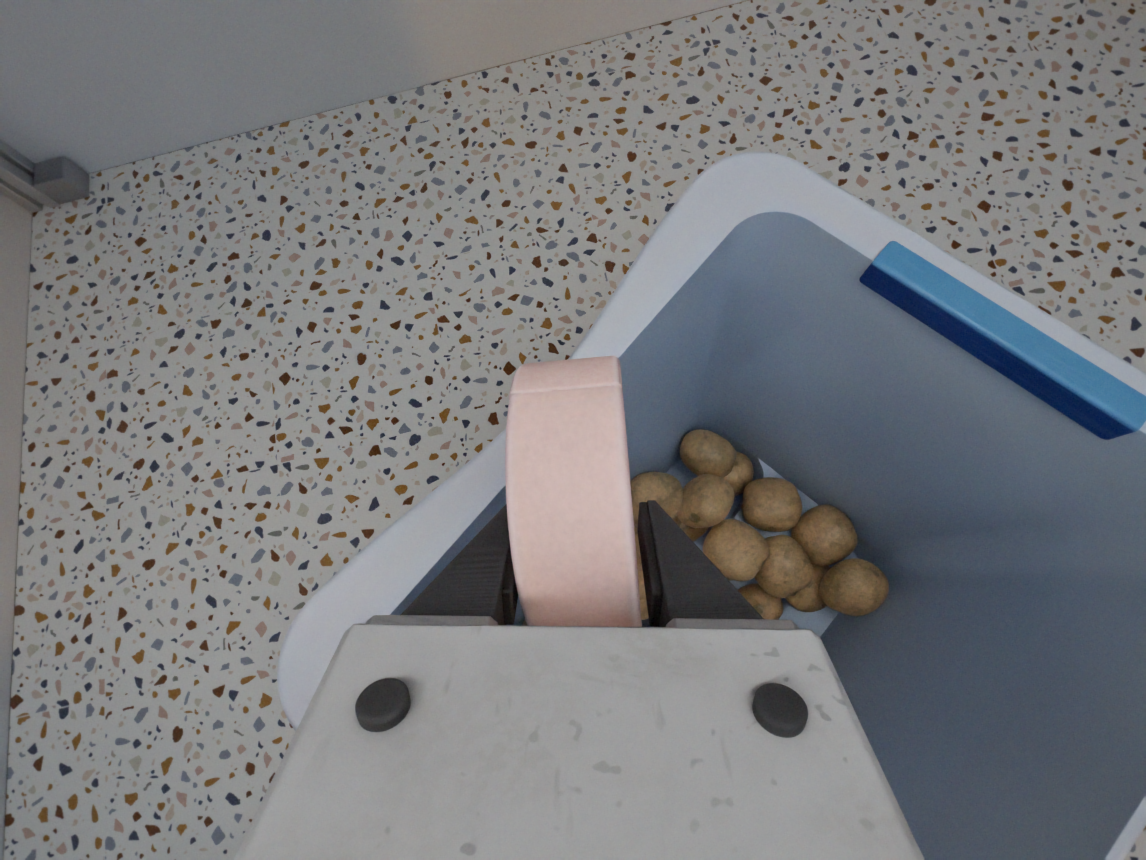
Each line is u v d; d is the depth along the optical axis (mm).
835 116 648
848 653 431
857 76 659
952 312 231
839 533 451
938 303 232
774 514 463
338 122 713
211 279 673
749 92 667
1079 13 652
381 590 226
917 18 671
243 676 555
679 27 700
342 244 668
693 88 676
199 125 700
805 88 661
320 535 583
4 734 558
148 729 550
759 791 57
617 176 656
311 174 697
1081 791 205
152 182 718
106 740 552
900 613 407
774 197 253
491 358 614
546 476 109
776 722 62
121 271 688
